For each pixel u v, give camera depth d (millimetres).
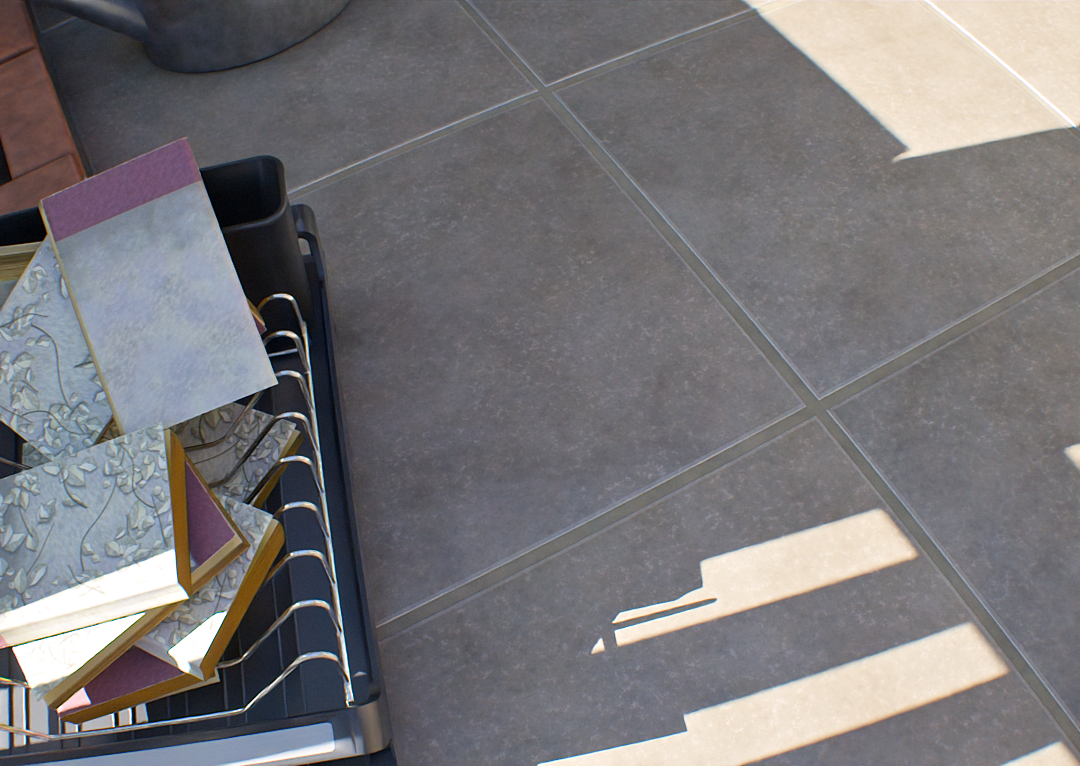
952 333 995
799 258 1052
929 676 813
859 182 1105
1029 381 958
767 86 1192
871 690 811
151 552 700
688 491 920
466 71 1230
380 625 869
